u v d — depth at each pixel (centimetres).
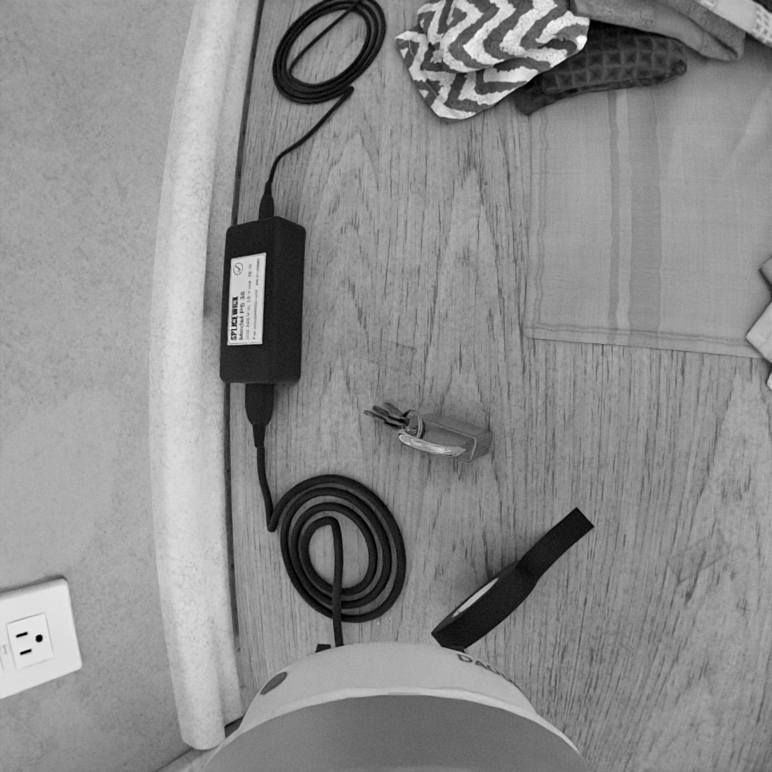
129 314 33.1
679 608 23.8
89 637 29.3
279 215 35.8
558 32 21.3
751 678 21.4
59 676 26.2
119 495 32.6
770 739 20.3
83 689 28.2
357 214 32.7
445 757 5.3
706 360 23.3
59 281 27.8
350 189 32.9
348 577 33.5
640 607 24.8
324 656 11.3
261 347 32.6
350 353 33.1
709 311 23.1
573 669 26.4
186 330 34.7
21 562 25.3
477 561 29.3
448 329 30.0
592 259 25.9
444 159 29.8
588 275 26.0
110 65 28.5
